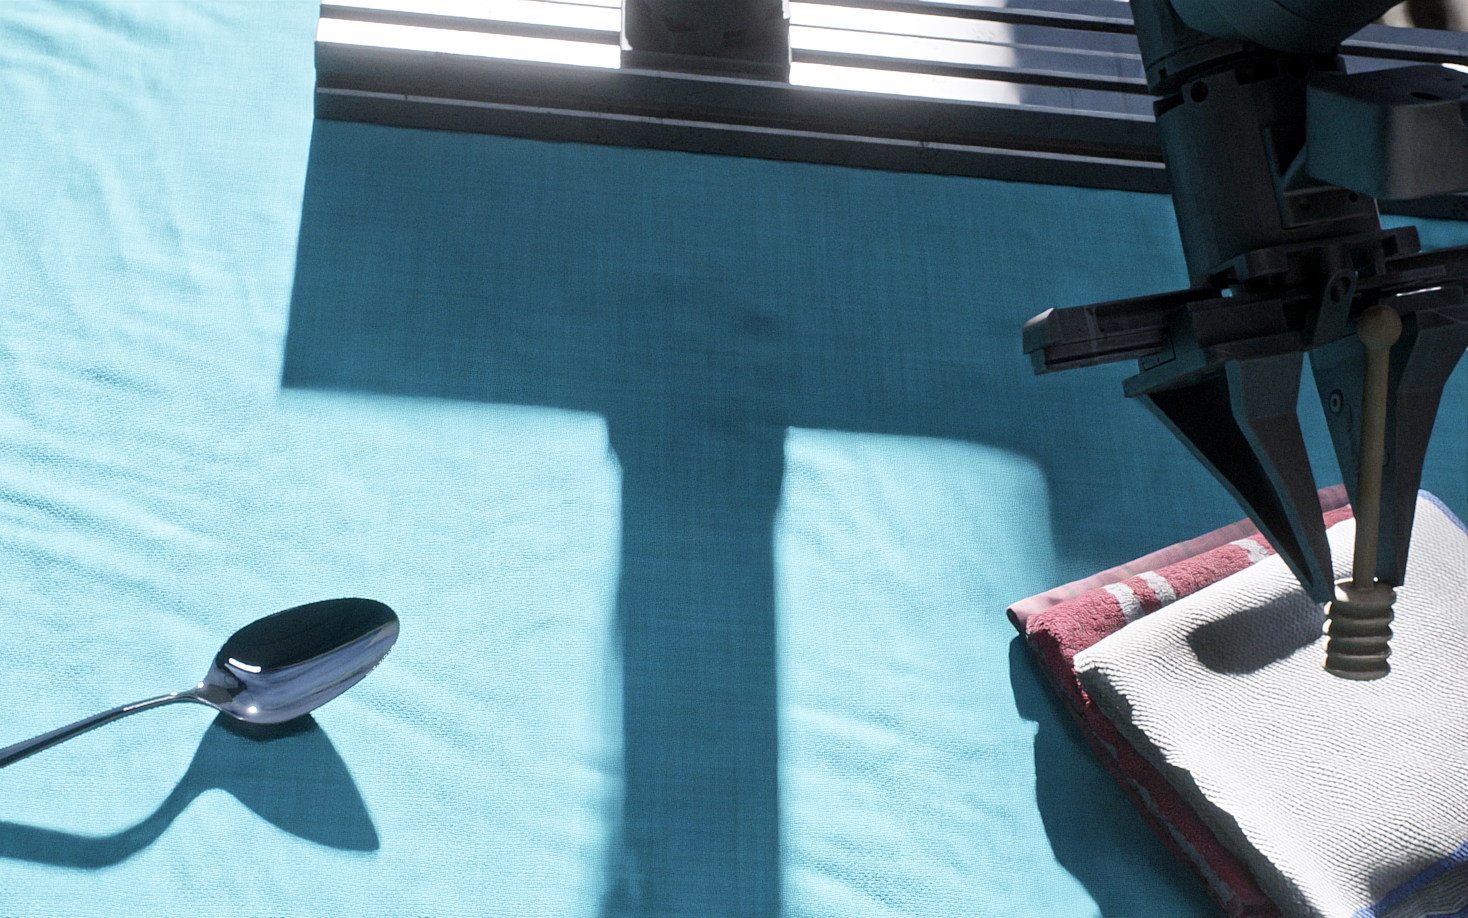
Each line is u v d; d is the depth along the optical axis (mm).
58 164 1040
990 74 1091
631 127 1080
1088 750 904
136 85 1077
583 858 850
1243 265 742
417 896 832
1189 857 865
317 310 1003
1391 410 763
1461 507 1006
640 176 1077
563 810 861
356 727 874
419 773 864
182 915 817
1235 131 751
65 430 946
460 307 1013
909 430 998
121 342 979
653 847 856
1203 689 887
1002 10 1117
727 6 1047
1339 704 891
